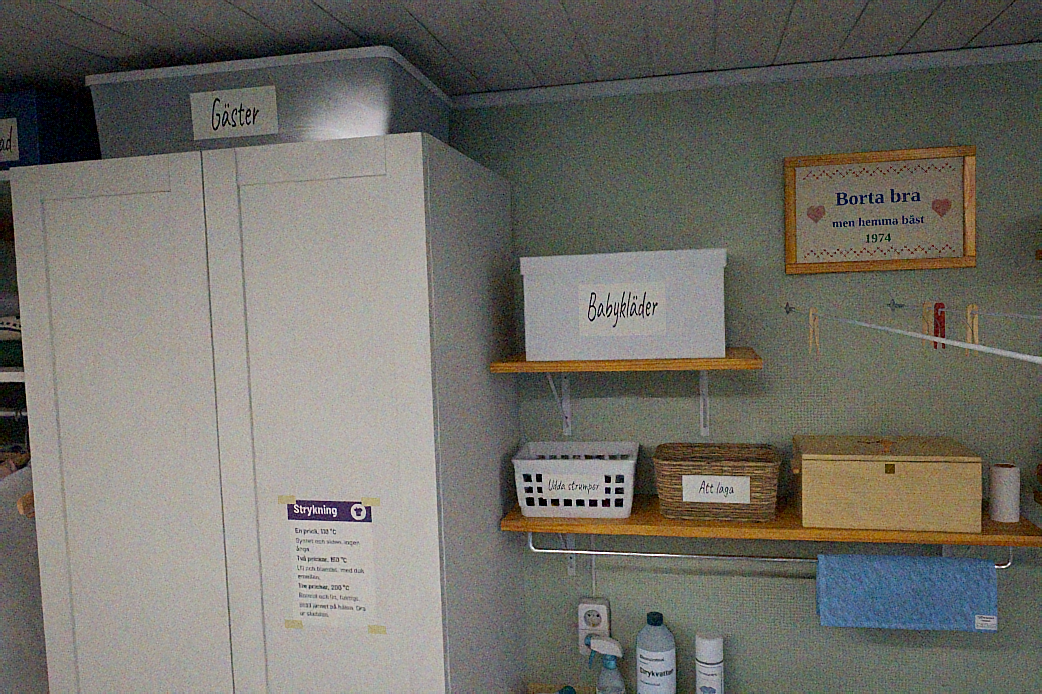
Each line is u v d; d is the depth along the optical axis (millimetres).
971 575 1400
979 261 1563
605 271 1458
